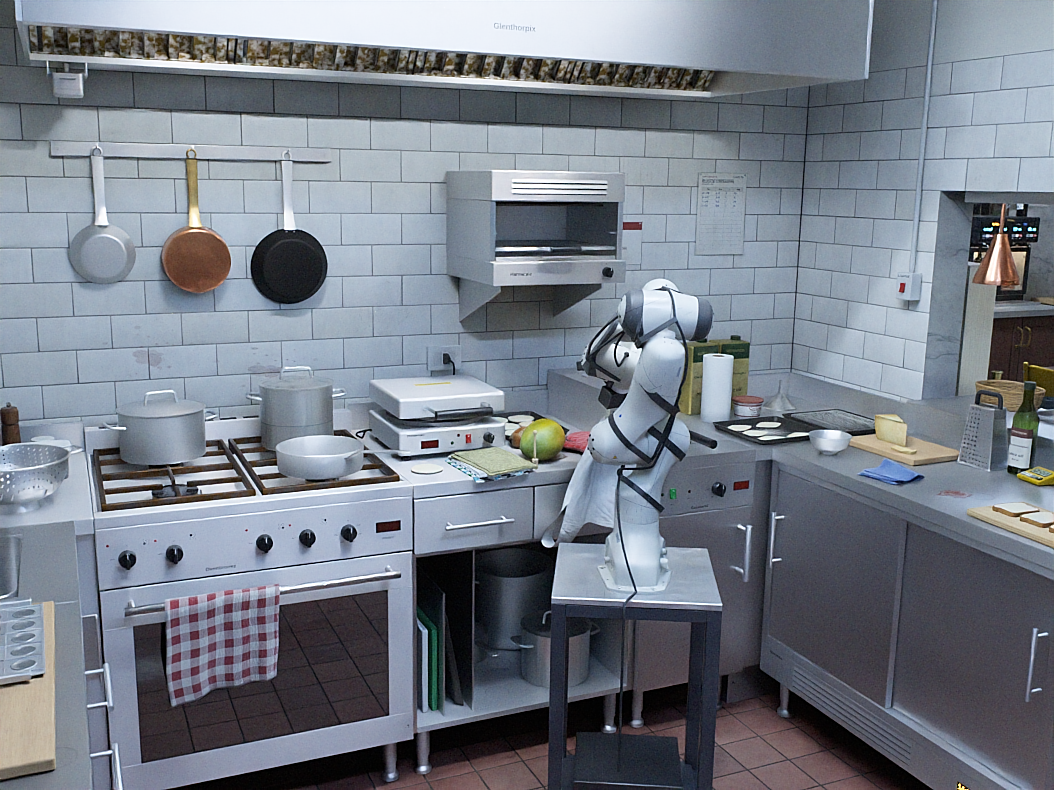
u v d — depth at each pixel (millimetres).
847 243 3838
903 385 3627
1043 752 2452
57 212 3023
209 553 2660
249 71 2974
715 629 2440
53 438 2999
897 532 2848
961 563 2683
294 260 3251
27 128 2951
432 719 3072
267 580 2734
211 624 2625
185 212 3162
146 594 2615
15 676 1647
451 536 2924
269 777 3065
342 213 3353
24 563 2228
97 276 3058
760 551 3415
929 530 2777
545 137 3581
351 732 2912
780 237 4046
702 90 3596
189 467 2938
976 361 3644
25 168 2968
